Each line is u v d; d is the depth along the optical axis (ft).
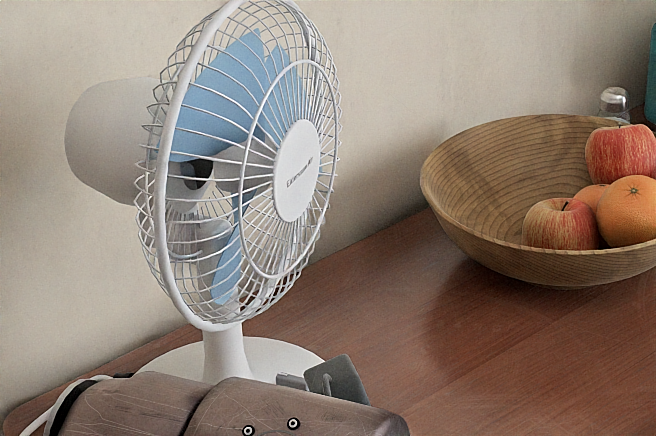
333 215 4.670
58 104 3.746
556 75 5.219
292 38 4.234
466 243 4.192
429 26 4.634
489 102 5.007
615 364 4.013
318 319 4.279
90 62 3.764
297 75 3.260
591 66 5.350
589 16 5.218
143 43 3.860
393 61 4.580
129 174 3.339
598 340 4.122
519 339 4.143
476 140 4.712
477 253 4.187
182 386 1.691
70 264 3.985
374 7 4.423
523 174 4.764
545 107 5.249
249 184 3.315
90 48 3.746
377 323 4.247
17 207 3.784
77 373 4.163
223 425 1.593
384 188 4.795
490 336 4.162
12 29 3.561
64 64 3.709
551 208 4.243
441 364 4.047
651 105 5.269
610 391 3.902
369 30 4.447
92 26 3.724
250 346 4.040
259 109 3.099
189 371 3.889
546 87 5.205
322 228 4.658
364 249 4.636
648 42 5.552
